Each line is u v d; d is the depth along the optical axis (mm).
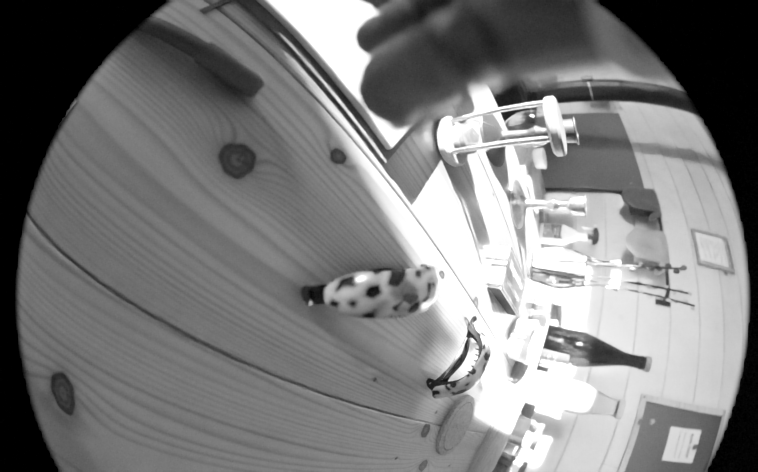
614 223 767
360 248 167
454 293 261
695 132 441
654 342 513
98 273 64
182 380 98
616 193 800
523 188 404
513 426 435
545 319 502
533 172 736
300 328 145
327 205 144
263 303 127
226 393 116
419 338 228
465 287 276
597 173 875
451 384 227
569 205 306
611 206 800
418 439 262
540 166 758
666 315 509
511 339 417
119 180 63
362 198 161
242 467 123
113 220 66
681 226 532
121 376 75
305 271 142
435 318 242
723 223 339
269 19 80
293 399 147
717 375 276
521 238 413
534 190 755
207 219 99
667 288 281
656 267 274
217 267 107
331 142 137
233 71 75
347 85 124
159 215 82
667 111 624
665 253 514
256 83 84
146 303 83
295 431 150
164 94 65
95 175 53
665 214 600
